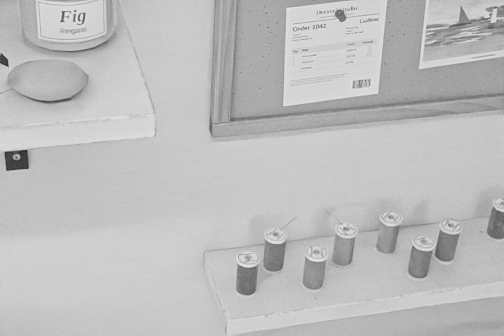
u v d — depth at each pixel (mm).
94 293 1130
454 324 1317
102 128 764
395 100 1064
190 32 967
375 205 1159
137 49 963
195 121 1029
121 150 1027
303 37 989
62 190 1037
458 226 1121
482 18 1029
